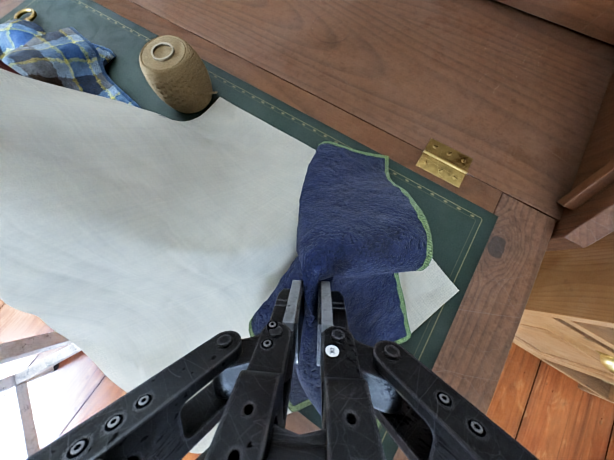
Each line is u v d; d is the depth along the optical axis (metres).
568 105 0.242
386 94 0.249
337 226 0.133
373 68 0.259
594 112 0.239
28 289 0.113
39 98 0.115
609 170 0.182
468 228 0.207
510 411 0.798
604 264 0.407
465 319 0.187
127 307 0.157
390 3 0.286
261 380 0.061
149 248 0.117
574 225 0.193
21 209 0.090
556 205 0.212
